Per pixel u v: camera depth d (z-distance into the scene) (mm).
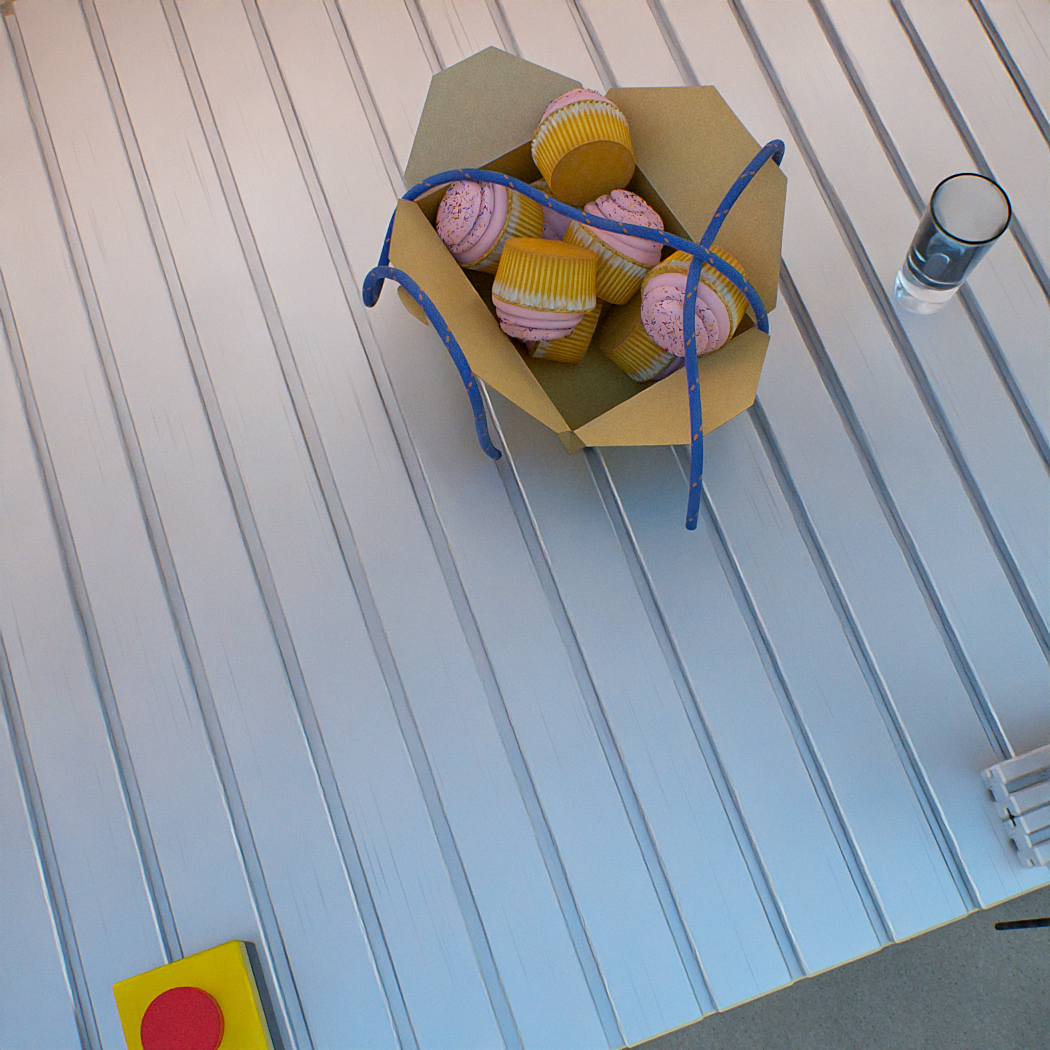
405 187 937
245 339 892
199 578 840
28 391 891
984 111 955
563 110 822
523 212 832
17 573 840
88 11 986
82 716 812
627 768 807
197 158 934
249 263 923
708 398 784
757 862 802
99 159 933
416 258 799
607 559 847
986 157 943
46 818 793
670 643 843
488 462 867
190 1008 687
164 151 936
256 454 866
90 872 784
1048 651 845
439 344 892
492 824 795
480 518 855
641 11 978
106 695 828
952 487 865
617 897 783
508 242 795
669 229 859
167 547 859
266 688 819
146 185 941
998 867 791
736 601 840
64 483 858
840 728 816
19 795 797
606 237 815
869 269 918
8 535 847
